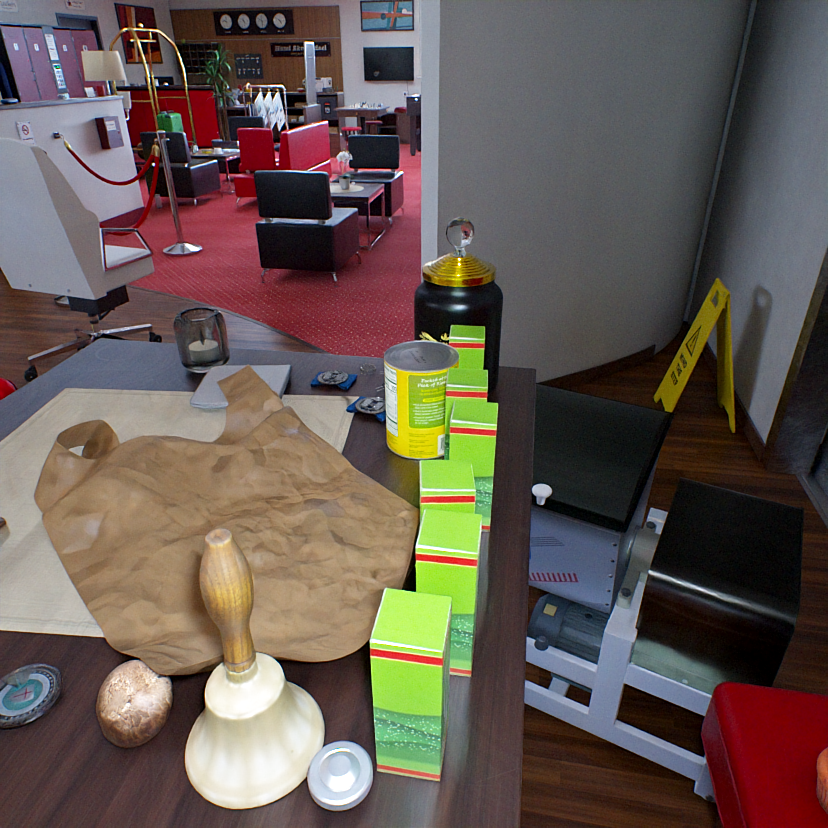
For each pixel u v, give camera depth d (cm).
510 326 277.5
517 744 38.1
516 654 43.9
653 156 276.6
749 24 312.4
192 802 35.3
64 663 43.6
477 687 41.6
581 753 147.2
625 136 262.8
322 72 1225.6
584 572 133.5
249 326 387.5
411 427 63.6
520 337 283.0
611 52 242.0
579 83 241.1
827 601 187.6
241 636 33.4
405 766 36.0
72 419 73.3
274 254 451.1
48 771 36.9
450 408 57.1
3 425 72.4
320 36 1196.0
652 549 140.5
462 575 38.0
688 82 270.7
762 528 133.8
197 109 1079.5
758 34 301.0
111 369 85.5
